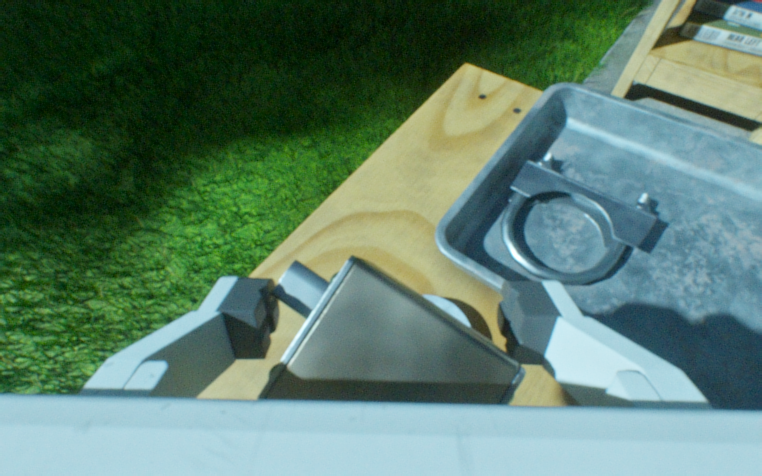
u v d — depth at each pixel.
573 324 0.084
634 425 0.054
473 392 0.083
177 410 0.057
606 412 0.056
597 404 0.083
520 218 0.288
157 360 0.078
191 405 0.058
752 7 0.980
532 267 0.253
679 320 0.237
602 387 0.081
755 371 0.218
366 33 1.577
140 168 1.302
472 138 0.341
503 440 0.052
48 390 0.941
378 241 0.297
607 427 0.054
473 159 0.329
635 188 0.290
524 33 1.495
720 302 0.240
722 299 0.241
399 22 1.576
